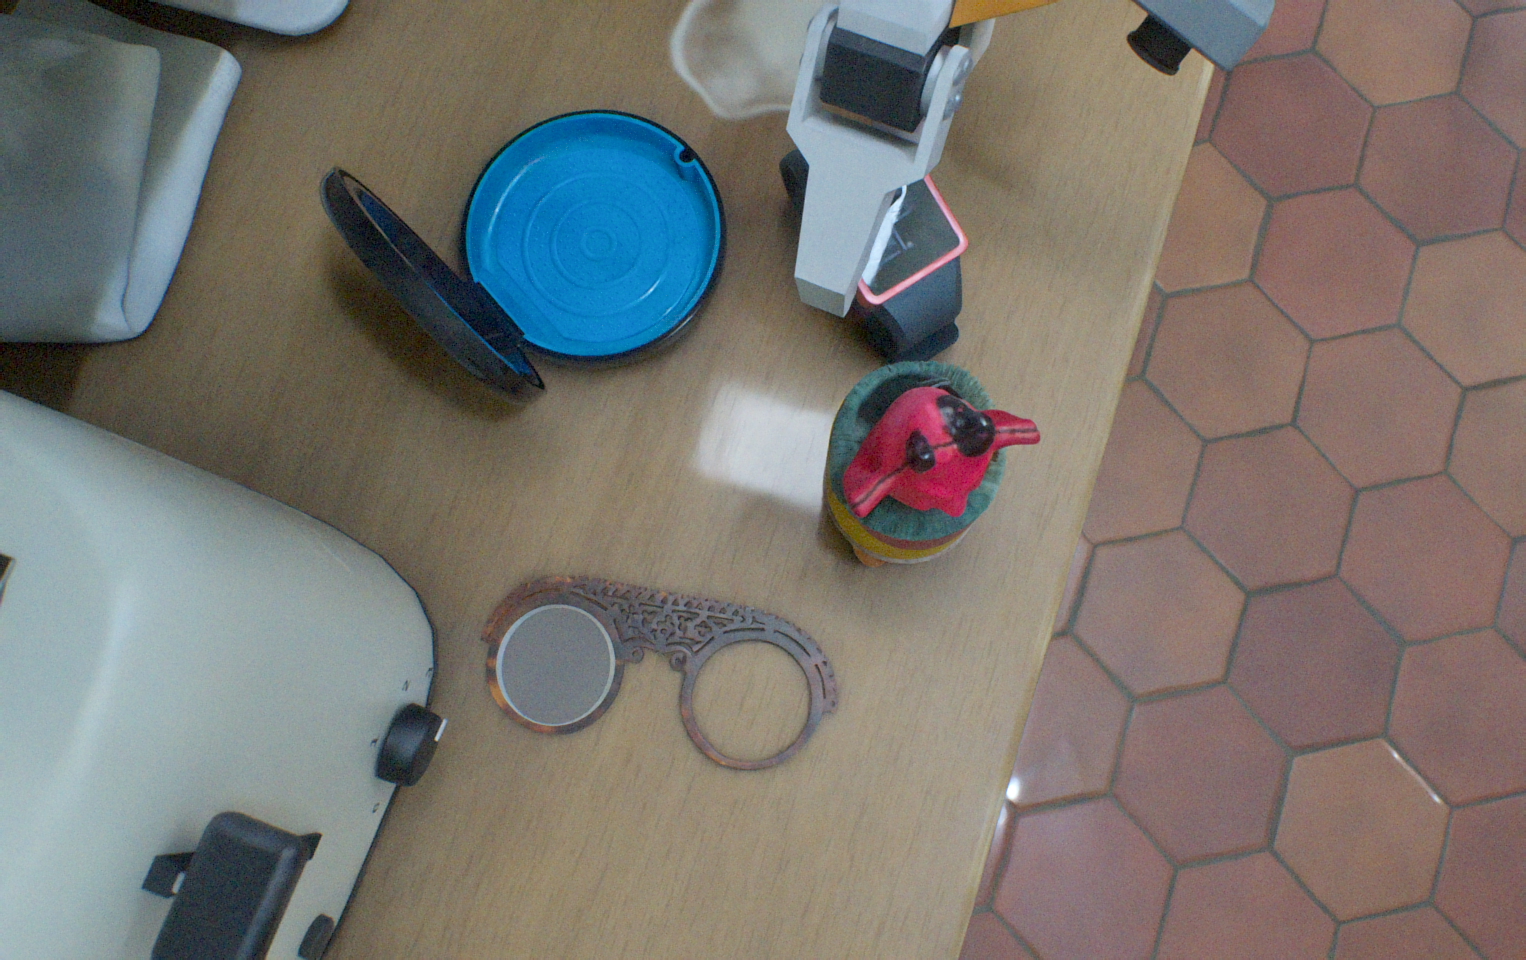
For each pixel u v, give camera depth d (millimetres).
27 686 259
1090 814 1304
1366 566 1351
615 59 493
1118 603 1346
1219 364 1396
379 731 390
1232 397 1389
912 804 437
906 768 439
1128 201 479
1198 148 1447
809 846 434
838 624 449
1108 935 1281
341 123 489
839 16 363
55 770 256
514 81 491
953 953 428
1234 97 1458
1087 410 464
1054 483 458
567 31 495
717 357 469
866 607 450
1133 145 484
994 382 466
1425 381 1391
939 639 448
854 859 434
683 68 491
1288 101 1457
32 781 255
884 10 358
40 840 255
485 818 437
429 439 464
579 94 490
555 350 452
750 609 448
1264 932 1280
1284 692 1326
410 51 494
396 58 494
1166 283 1415
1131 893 1288
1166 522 1363
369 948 429
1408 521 1360
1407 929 1279
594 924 430
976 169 483
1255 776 1310
